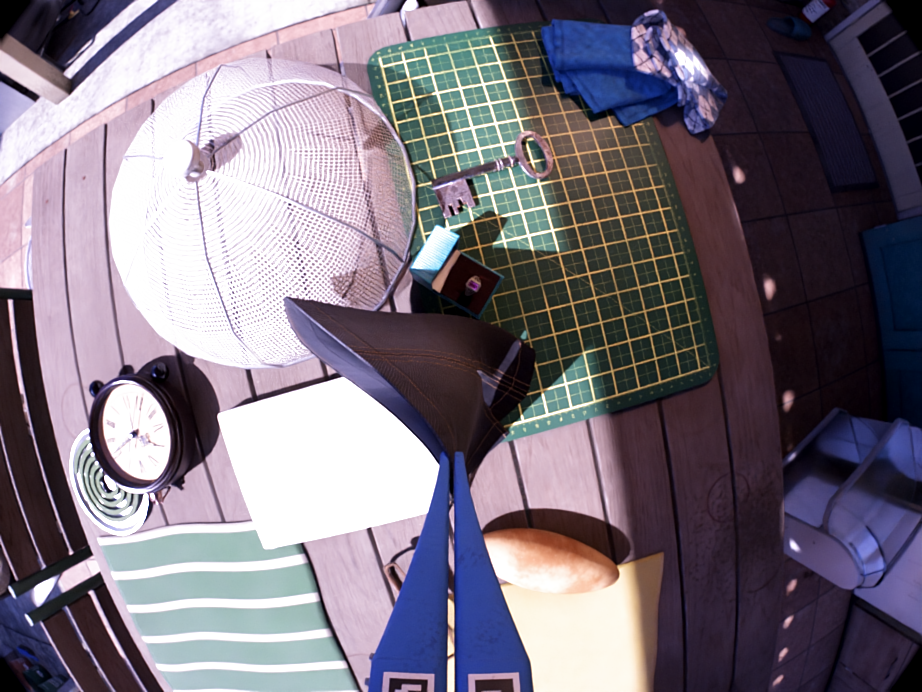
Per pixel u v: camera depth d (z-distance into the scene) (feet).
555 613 1.414
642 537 1.422
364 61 1.374
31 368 1.705
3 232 3.643
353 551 1.395
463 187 1.348
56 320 1.350
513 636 0.357
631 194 1.391
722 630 1.441
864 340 3.958
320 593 1.395
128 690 1.531
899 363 3.463
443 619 0.376
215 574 1.372
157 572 1.366
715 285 1.418
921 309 3.009
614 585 1.417
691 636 1.437
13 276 3.663
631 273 1.394
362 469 1.322
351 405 1.317
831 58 3.920
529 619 1.411
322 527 1.319
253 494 1.307
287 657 1.384
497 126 1.376
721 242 1.418
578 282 1.389
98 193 1.349
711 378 1.418
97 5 3.619
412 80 1.366
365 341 0.873
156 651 1.364
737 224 1.419
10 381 1.535
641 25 1.244
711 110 1.356
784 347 3.916
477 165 1.341
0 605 3.661
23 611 3.687
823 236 3.922
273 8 3.723
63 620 1.349
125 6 3.645
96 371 1.359
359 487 1.322
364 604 1.398
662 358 1.400
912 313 3.164
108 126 1.345
